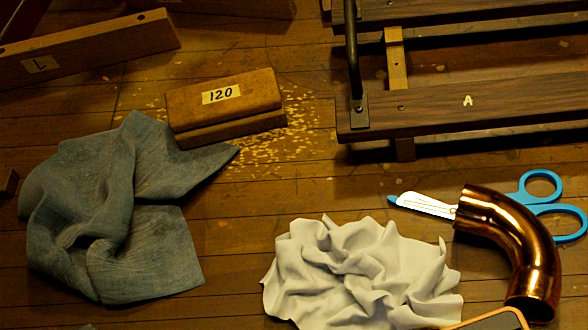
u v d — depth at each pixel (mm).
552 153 620
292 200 606
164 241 589
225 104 620
